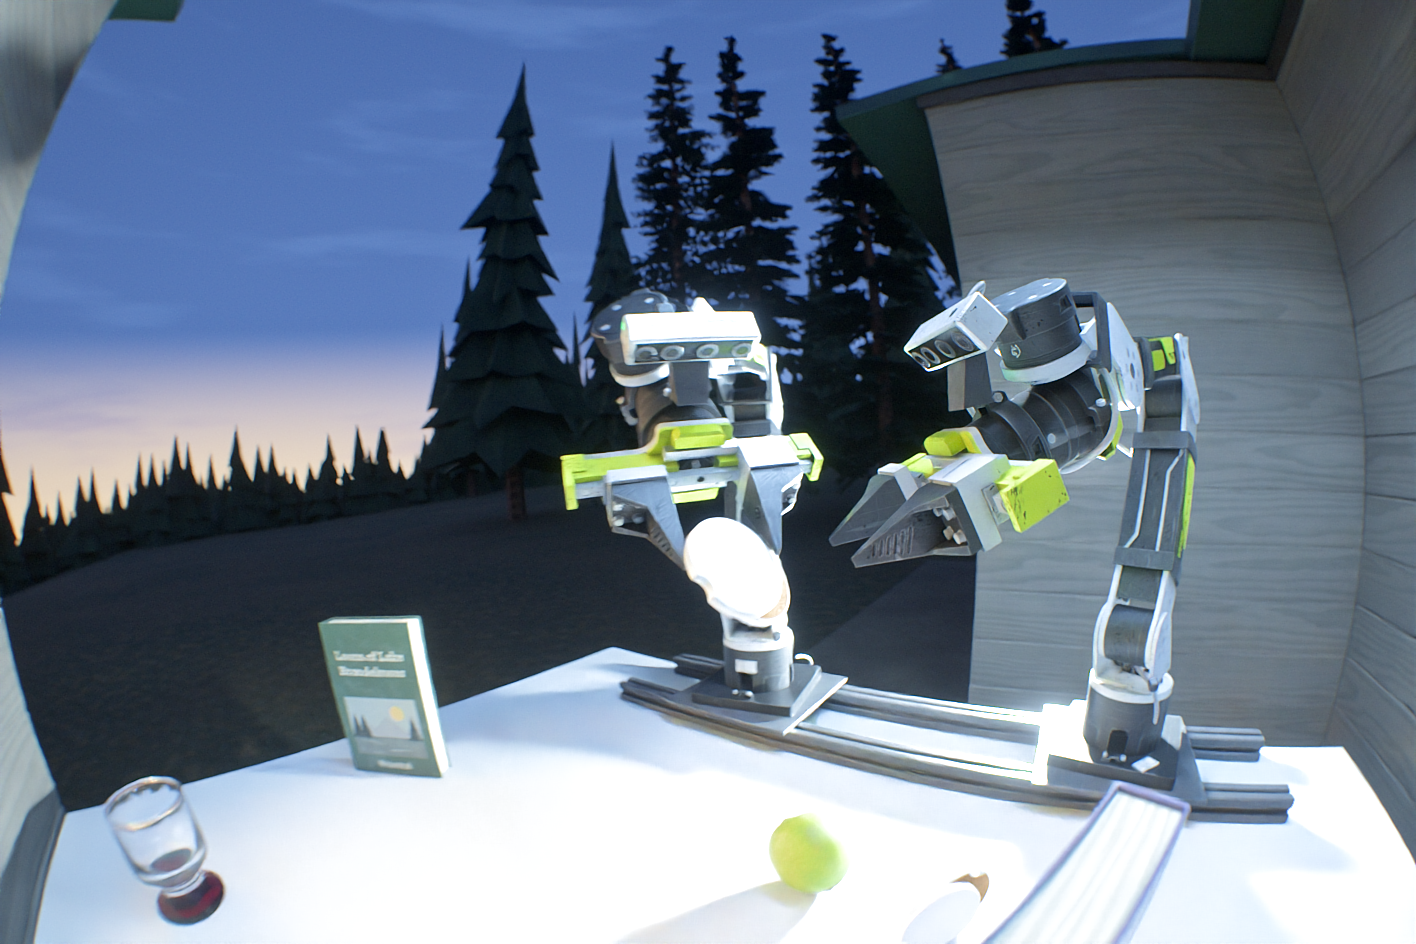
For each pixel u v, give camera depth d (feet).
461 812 1.543
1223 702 3.468
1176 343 1.125
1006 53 22.928
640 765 1.909
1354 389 2.240
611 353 1.167
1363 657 2.143
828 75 26.062
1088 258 3.916
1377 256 1.421
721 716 2.074
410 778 1.726
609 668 2.998
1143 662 1.196
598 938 1.029
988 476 0.769
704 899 1.175
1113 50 2.913
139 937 0.537
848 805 1.552
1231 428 3.283
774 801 1.623
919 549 0.866
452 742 2.054
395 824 1.420
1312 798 0.776
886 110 4.852
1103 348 0.822
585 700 2.545
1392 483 1.817
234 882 0.925
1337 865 0.492
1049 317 0.796
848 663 9.377
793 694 2.121
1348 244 1.803
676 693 2.376
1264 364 2.933
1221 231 2.918
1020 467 0.761
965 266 4.736
